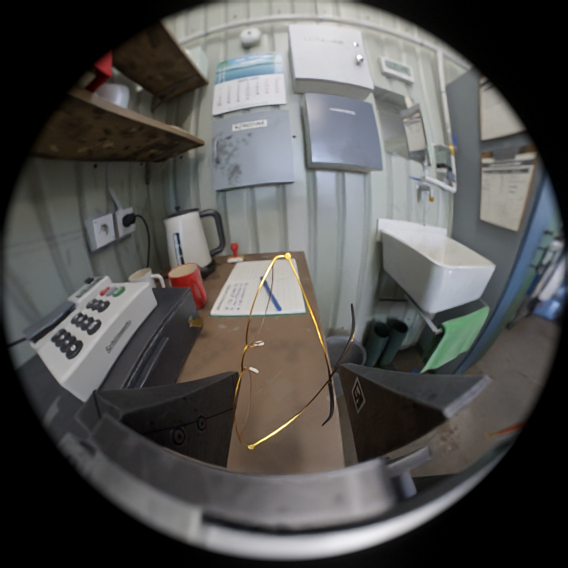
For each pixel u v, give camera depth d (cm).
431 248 64.2
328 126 39.1
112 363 10.9
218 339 29.8
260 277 47.1
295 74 27.2
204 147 51.5
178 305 24.8
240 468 9.3
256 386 21.2
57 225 11.8
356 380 6.8
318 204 62.7
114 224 31.9
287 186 60.0
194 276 35.5
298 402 18.6
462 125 23.4
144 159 37.3
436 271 32.1
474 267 27.8
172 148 40.0
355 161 44.2
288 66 30.8
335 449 11.4
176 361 21.4
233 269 56.0
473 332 33.0
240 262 61.1
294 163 55.9
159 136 26.5
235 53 24.6
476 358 46.8
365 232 67.8
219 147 46.9
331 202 62.1
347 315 85.3
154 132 22.9
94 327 10.2
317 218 65.2
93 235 23.1
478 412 27.4
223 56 25.3
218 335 30.8
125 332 14.9
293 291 42.2
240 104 41.6
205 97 38.1
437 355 36.1
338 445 11.9
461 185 42.4
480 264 36.5
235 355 26.5
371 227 65.5
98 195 23.4
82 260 21.4
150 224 54.0
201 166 55.5
